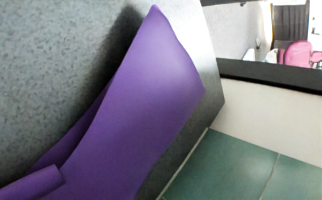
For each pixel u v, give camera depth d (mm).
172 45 159
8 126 95
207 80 251
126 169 150
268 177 189
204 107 263
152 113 160
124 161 148
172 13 173
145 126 158
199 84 206
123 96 134
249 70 329
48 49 103
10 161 98
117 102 132
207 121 281
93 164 127
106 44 132
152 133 167
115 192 145
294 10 3052
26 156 106
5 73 88
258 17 2951
